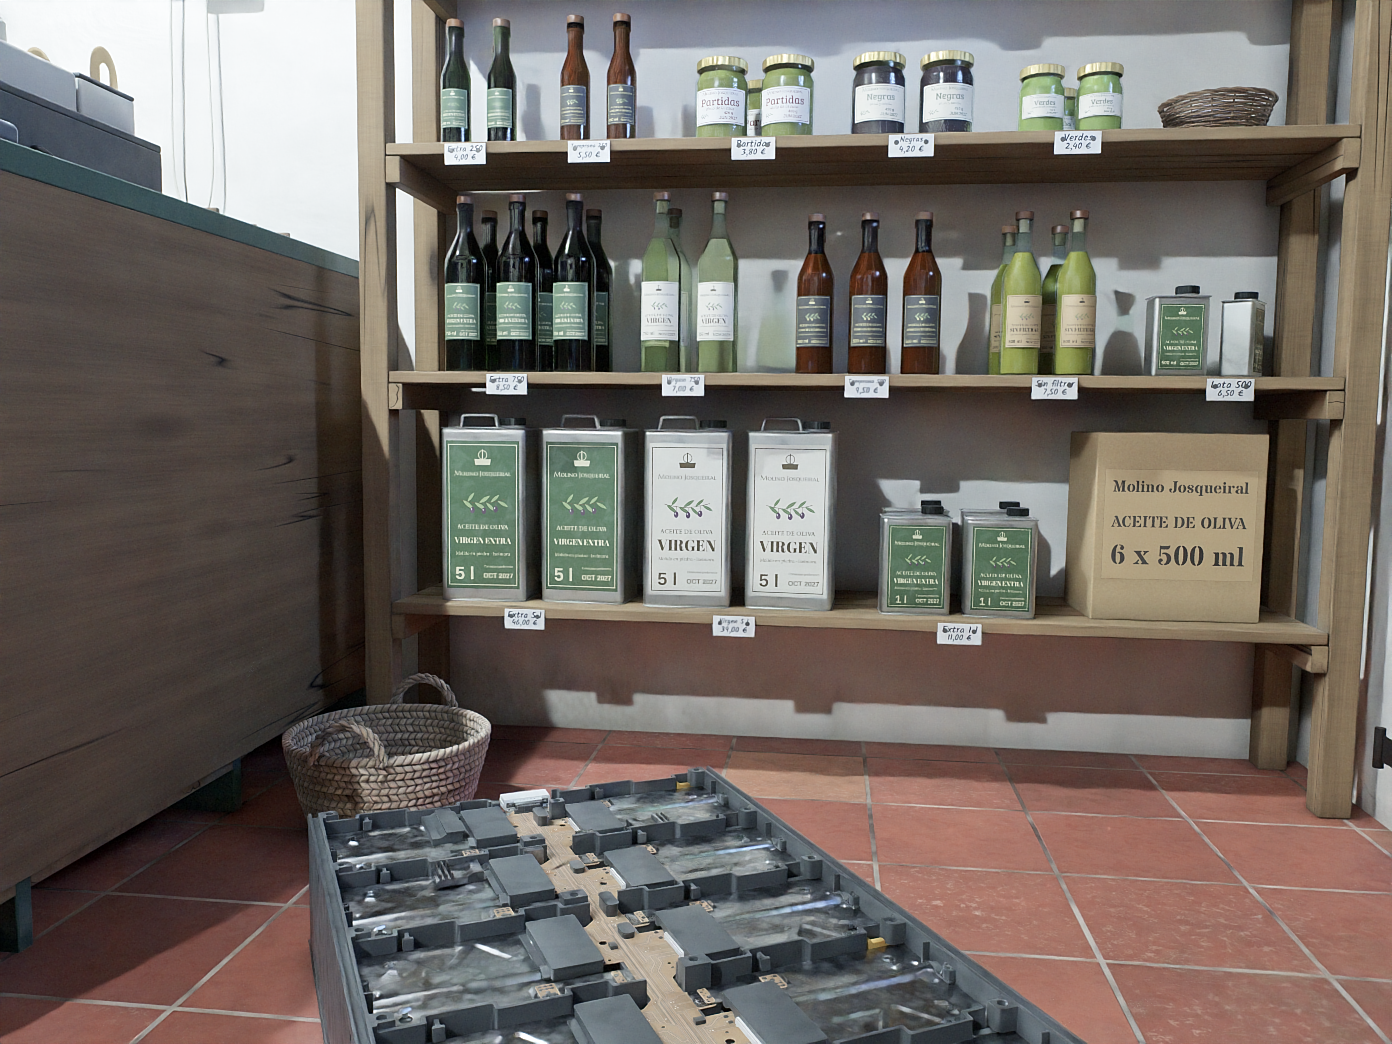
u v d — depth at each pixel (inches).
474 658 88.17
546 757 79.91
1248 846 64.51
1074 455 76.76
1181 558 71.17
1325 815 69.18
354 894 43.91
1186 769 78.85
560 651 87.21
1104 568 71.65
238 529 66.94
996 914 55.19
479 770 67.56
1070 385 68.63
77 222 52.09
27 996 46.37
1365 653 71.09
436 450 84.44
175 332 60.06
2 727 48.05
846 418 82.87
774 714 85.56
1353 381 66.77
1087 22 78.42
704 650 85.79
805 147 69.62
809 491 73.39
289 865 60.19
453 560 76.32
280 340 71.52
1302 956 51.17
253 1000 46.26
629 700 86.86
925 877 59.58
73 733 52.61
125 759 56.58
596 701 87.20
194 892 56.65
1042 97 68.75
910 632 83.66
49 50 88.12
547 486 75.77
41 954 49.98
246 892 56.73
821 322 72.24
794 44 81.02
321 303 77.14
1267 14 76.96
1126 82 78.46
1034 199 79.90
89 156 59.85
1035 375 69.07
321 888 43.33
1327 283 77.69
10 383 48.06
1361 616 67.88
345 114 85.56
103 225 53.95
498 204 84.70
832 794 72.69
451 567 76.38
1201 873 60.54
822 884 45.41
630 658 86.55
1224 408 79.55
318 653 77.88
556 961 37.77
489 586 76.31
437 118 82.34
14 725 48.76
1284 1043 43.93
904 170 75.59
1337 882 59.55
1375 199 65.74
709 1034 34.26
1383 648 68.76
